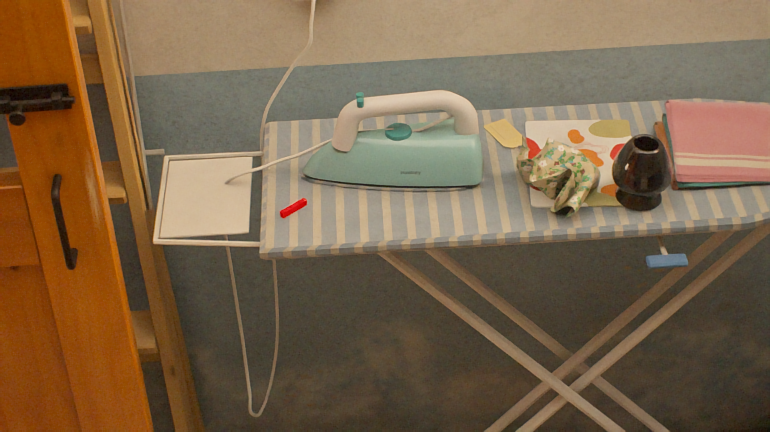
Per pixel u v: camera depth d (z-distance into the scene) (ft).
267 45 7.820
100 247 6.855
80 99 6.361
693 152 7.380
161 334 7.960
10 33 6.139
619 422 9.677
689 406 9.619
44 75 6.274
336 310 8.967
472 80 8.013
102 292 7.018
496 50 7.908
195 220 7.336
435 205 7.253
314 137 7.774
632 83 8.076
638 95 8.125
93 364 7.290
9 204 6.665
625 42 7.917
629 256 8.822
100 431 7.571
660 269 8.887
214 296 8.852
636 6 7.786
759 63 8.037
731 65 8.036
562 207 7.084
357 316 9.005
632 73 8.036
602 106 7.904
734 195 7.222
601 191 7.278
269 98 8.019
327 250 7.050
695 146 7.413
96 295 7.026
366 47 7.857
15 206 6.675
